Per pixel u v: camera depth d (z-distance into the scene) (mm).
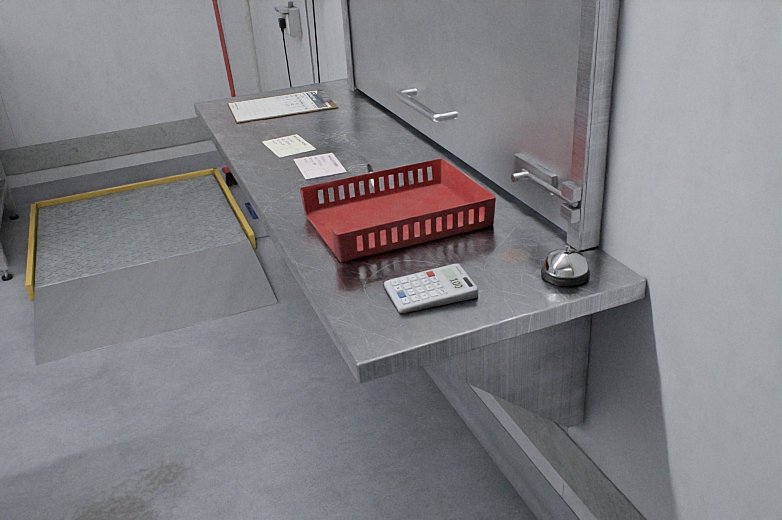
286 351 2620
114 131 3921
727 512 1241
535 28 1380
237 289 2990
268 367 2543
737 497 1209
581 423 1633
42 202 3773
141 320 2834
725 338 1150
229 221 3483
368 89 2337
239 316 2843
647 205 1252
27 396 2478
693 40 1070
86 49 3708
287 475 2088
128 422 2330
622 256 1351
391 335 1188
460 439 2175
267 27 3632
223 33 3811
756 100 991
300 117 2237
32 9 3544
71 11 3611
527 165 1496
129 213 3634
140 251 3260
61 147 3853
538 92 1421
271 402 2376
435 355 1177
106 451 2218
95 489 2083
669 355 1289
